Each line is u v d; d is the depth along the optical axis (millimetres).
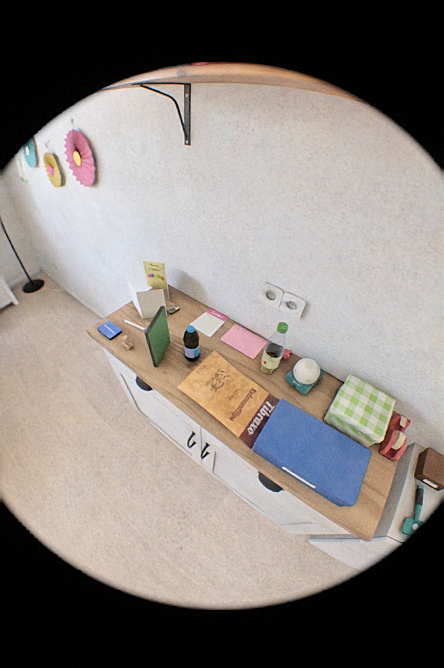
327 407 807
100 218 1237
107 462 1430
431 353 613
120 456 1462
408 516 649
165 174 807
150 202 938
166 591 1001
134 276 1384
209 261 940
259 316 954
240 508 1314
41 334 2075
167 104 631
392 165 432
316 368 784
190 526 1237
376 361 745
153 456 1480
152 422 1467
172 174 790
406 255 522
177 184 804
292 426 678
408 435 830
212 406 742
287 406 719
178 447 1442
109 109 752
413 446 816
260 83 438
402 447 662
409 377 699
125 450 1490
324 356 871
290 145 531
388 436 703
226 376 790
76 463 1405
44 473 1338
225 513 1293
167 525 1232
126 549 1129
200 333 998
